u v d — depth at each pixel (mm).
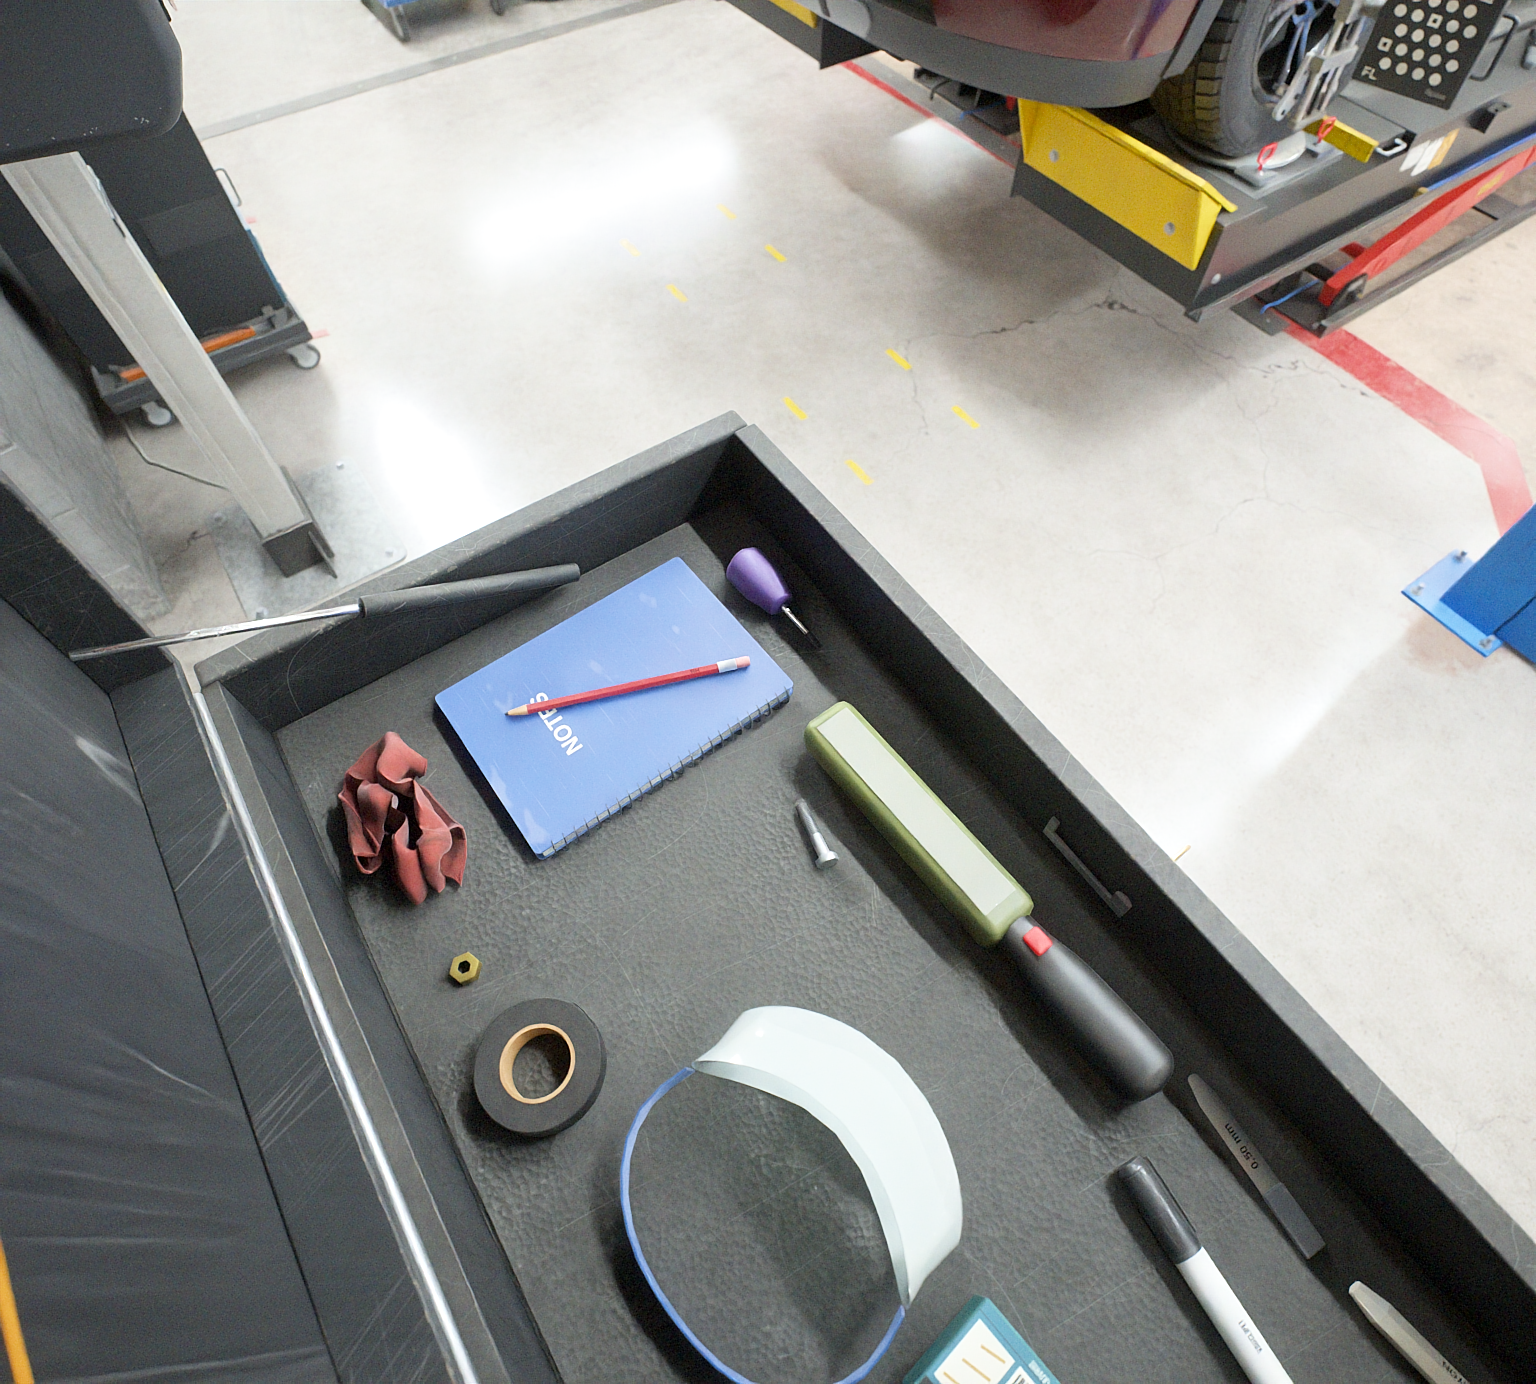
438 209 3419
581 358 2945
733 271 3204
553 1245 473
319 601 2408
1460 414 2826
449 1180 463
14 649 455
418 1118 472
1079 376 2908
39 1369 227
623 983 547
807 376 2899
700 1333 453
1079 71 1821
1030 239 3323
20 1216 252
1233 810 2089
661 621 679
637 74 4008
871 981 549
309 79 3988
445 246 3287
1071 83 1851
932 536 2537
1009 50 1828
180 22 4312
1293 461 2707
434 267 3217
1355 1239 474
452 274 3194
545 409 2813
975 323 3052
